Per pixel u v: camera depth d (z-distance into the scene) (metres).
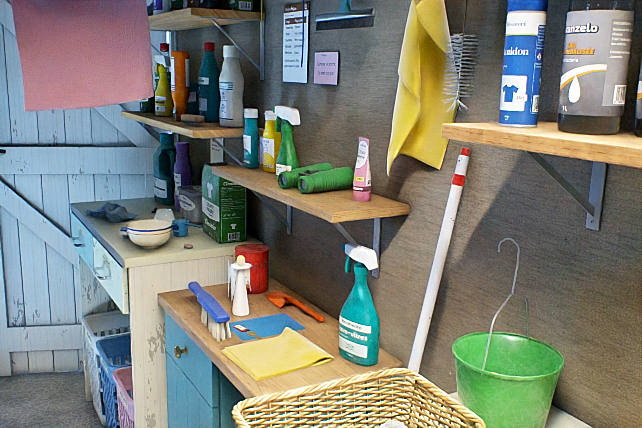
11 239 2.958
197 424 1.780
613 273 1.019
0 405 2.823
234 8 2.008
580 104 0.864
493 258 1.243
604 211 1.023
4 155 2.859
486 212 1.249
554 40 1.078
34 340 3.053
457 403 0.913
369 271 1.619
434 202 1.380
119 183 2.985
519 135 0.871
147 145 2.953
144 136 2.942
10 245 2.963
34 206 2.944
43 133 2.885
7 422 2.692
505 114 0.968
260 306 1.860
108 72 1.522
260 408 0.917
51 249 2.997
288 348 1.559
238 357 1.513
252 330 1.688
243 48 2.164
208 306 1.666
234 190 2.108
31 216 2.934
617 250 1.009
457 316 1.347
